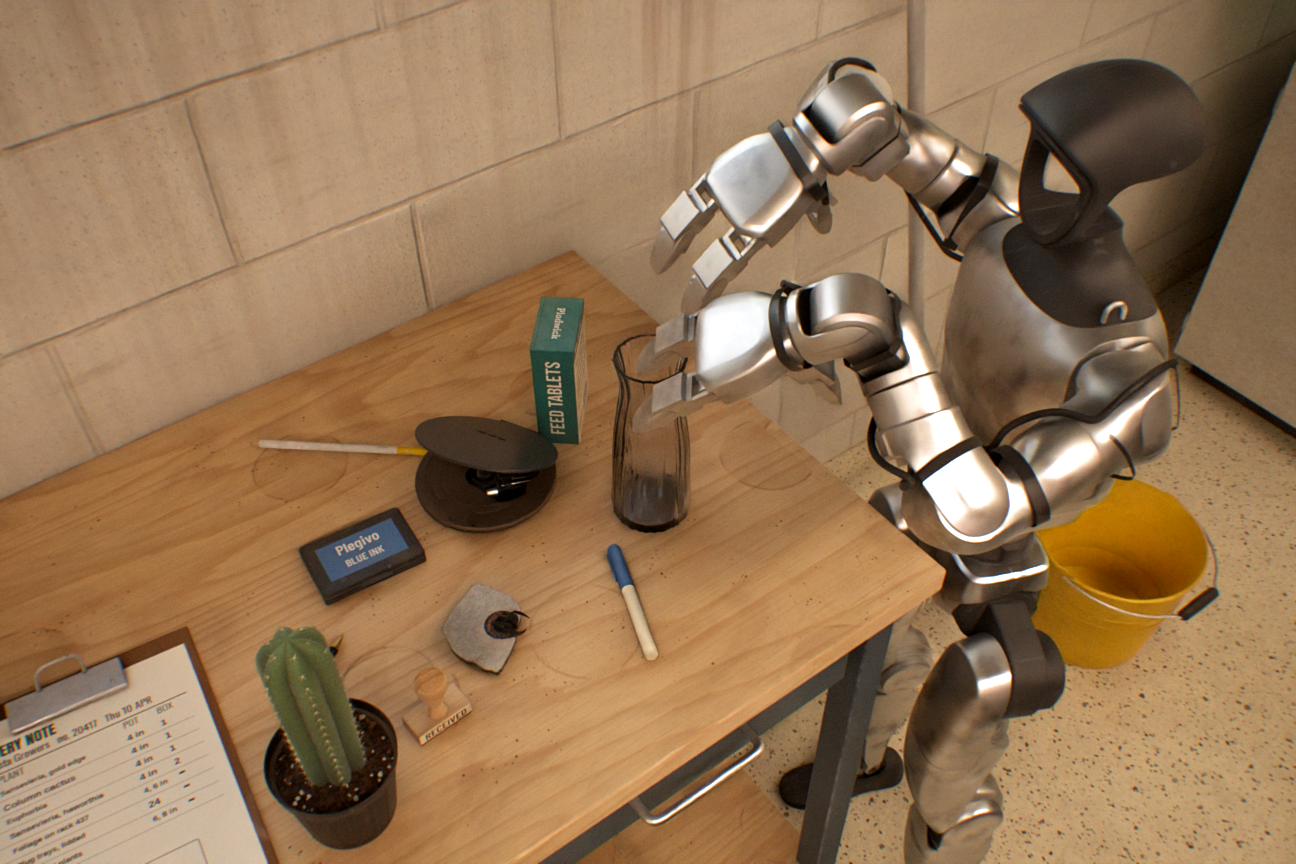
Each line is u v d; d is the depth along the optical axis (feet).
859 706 4.381
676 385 3.144
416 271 4.611
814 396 6.991
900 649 5.420
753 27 4.934
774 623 3.678
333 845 3.149
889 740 6.539
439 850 3.174
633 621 3.652
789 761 6.454
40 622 3.701
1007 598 4.281
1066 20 6.281
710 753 3.807
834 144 3.064
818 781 4.874
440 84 4.179
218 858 3.147
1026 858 6.064
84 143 3.548
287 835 3.206
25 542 3.926
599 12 4.412
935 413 2.932
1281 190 7.157
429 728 3.368
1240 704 6.681
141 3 3.412
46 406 3.985
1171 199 8.360
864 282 2.896
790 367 2.990
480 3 4.085
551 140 4.635
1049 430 3.066
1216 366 8.089
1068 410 3.077
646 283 5.479
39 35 3.298
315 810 2.995
